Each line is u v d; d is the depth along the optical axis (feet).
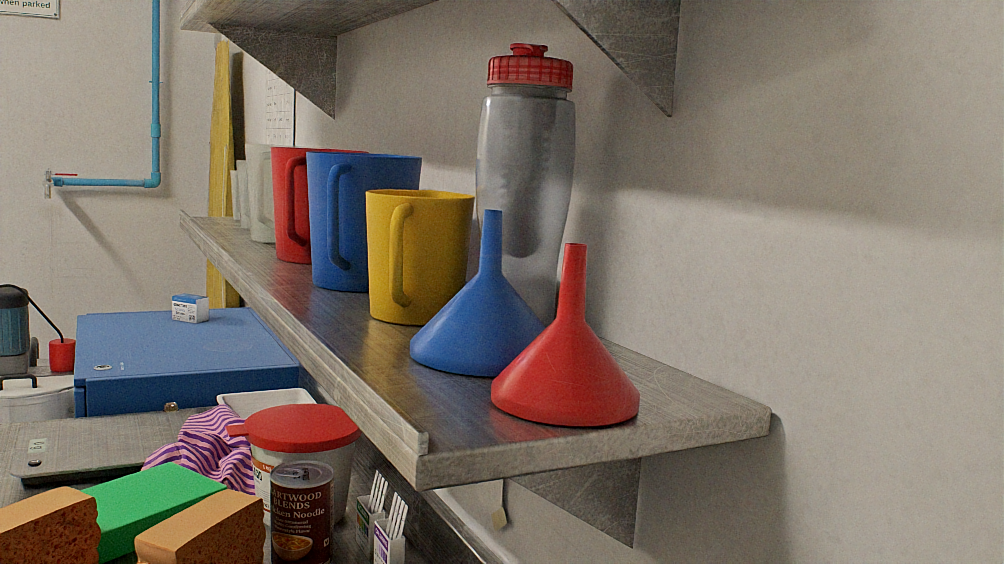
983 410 1.268
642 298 2.068
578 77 2.307
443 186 3.195
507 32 2.684
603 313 2.226
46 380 6.939
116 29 7.841
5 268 7.747
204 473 3.848
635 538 2.117
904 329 1.395
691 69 1.876
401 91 3.591
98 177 7.997
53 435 4.086
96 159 7.961
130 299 8.332
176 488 3.470
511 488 2.741
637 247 2.081
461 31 3.009
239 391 5.083
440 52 3.190
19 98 7.557
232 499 3.006
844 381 1.513
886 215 1.422
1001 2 1.221
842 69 1.497
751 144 1.713
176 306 6.249
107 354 5.216
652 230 2.024
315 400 4.791
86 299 8.135
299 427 3.455
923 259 1.359
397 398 1.580
